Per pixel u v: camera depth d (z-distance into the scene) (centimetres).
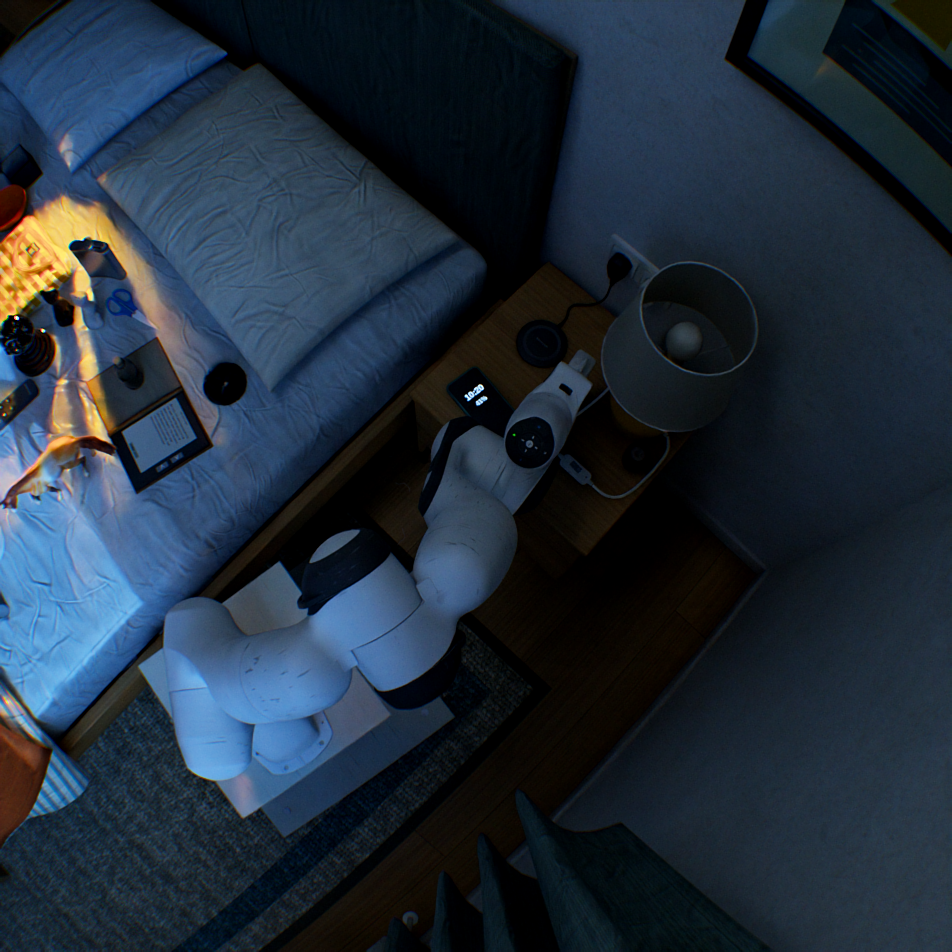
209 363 147.6
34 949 156.7
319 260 141.4
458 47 113.1
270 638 89.4
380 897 170.6
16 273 148.5
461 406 148.4
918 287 89.0
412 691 87.8
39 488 130.0
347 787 176.9
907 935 38.2
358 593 86.1
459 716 183.5
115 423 143.6
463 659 187.4
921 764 60.0
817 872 61.5
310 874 171.4
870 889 49.7
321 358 148.3
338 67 143.5
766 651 140.6
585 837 99.5
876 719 77.9
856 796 67.7
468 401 148.6
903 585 100.8
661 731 161.4
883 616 99.8
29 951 156.2
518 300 155.7
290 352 140.3
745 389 141.4
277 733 127.3
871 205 86.1
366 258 143.1
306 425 145.2
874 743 73.7
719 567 195.0
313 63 149.1
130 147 162.3
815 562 156.2
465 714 183.7
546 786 179.4
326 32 135.6
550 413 115.9
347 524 196.1
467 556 90.0
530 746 182.2
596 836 99.5
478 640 188.8
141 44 157.5
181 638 102.2
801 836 71.5
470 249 155.9
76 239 155.4
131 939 162.2
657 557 195.5
